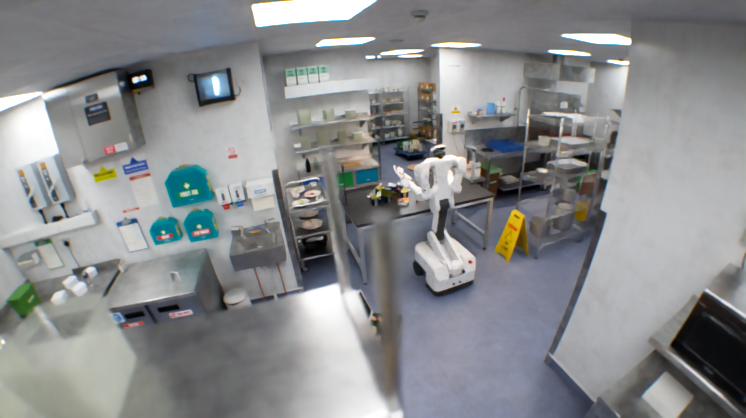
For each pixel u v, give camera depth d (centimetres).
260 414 40.2
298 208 344.7
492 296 316.3
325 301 63.3
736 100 77.2
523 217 346.9
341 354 50.8
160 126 213.8
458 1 124.6
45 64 88.8
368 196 371.6
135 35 102.2
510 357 244.0
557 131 597.3
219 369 47.4
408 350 262.6
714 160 93.4
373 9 142.0
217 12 103.6
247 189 248.1
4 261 181.7
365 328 56.1
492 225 452.3
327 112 436.0
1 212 176.8
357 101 443.1
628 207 144.8
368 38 288.8
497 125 542.5
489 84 499.8
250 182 255.5
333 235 59.3
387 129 950.3
